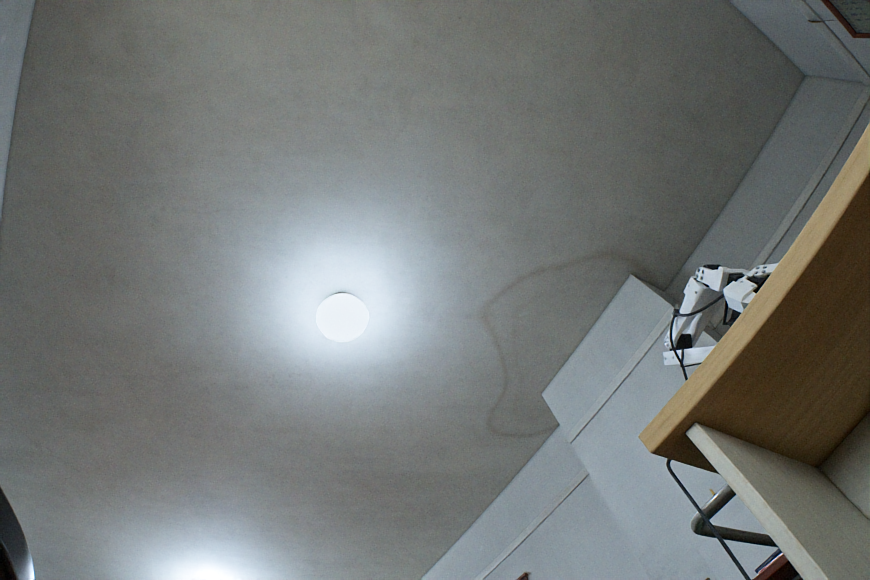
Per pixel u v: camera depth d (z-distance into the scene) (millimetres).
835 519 393
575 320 2850
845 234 367
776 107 2265
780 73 2179
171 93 2171
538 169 2408
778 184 2219
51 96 2139
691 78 2201
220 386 2978
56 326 2736
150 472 3335
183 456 3262
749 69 2174
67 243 2495
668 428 472
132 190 2378
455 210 2497
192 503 3505
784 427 483
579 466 2932
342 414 3120
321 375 2963
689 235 2611
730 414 463
